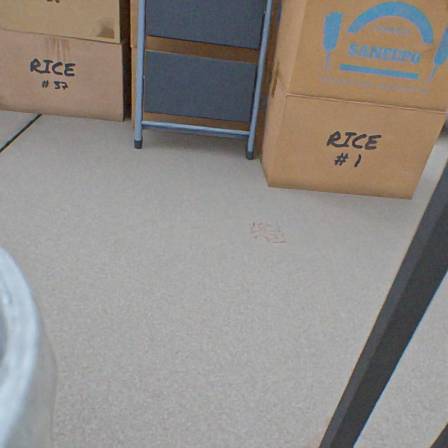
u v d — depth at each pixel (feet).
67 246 3.009
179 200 3.823
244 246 3.312
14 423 0.562
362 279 3.139
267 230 3.558
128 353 2.265
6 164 3.984
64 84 5.121
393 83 3.845
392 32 3.592
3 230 3.073
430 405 2.233
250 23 4.330
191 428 1.943
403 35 3.613
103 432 1.872
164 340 2.376
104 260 2.927
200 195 3.962
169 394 2.081
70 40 4.858
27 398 0.601
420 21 3.561
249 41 4.395
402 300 1.096
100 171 4.120
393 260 3.425
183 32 4.302
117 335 2.362
